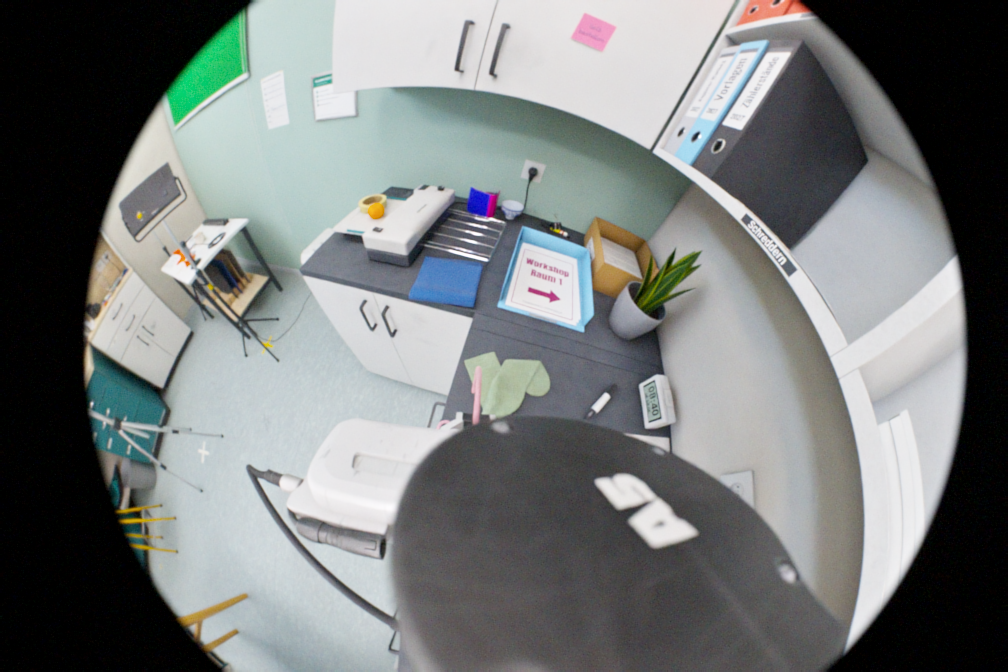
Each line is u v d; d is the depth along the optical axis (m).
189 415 0.498
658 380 0.534
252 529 0.480
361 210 0.593
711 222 0.530
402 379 1.165
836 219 0.137
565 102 0.336
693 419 0.499
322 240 0.890
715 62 0.129
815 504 0.129
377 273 0.557
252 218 0.812
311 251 0.838
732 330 0.436
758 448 0.293
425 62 0.243
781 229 0.237
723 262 0.484
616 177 0.700
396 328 0.706
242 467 0.631
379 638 0.454
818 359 0.205
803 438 0.202
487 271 0.664
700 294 0.569
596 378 0.581
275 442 0.819
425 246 0.654
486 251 0.710
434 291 0.549
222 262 0.654
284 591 0.373
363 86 0.262
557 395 0.528
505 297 0.626
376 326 0.696
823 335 0.084
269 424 0.846
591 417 0.509
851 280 0.130
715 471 0.376
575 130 0.576
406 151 0.670
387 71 0.243
